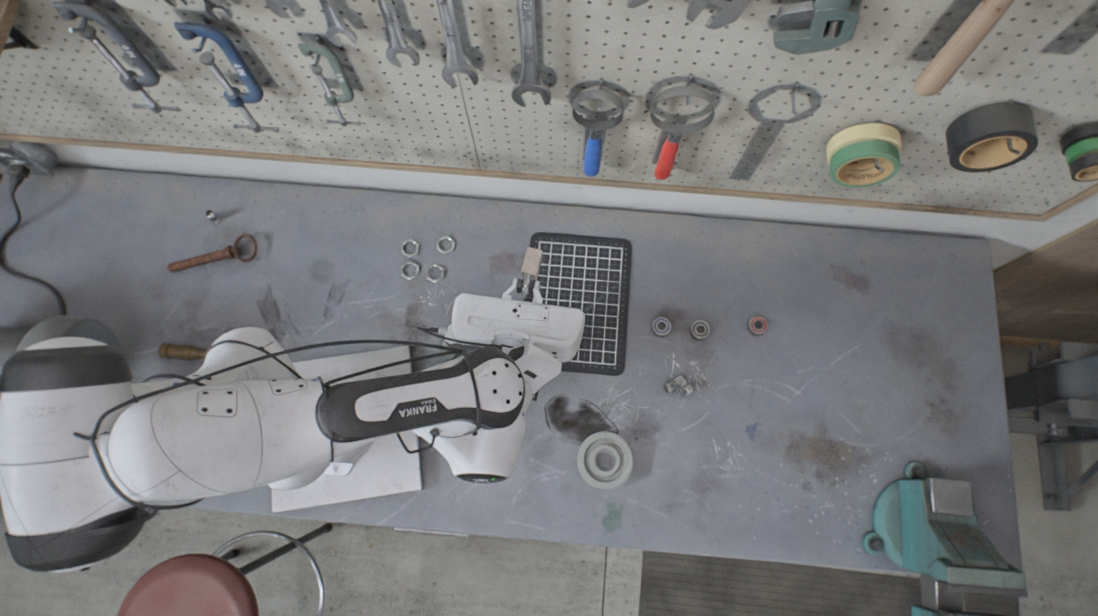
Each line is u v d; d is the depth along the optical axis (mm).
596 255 1370
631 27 830
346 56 940
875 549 1199
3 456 563
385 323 1332
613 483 1220
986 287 1355
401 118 1094
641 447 1265
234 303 1343
